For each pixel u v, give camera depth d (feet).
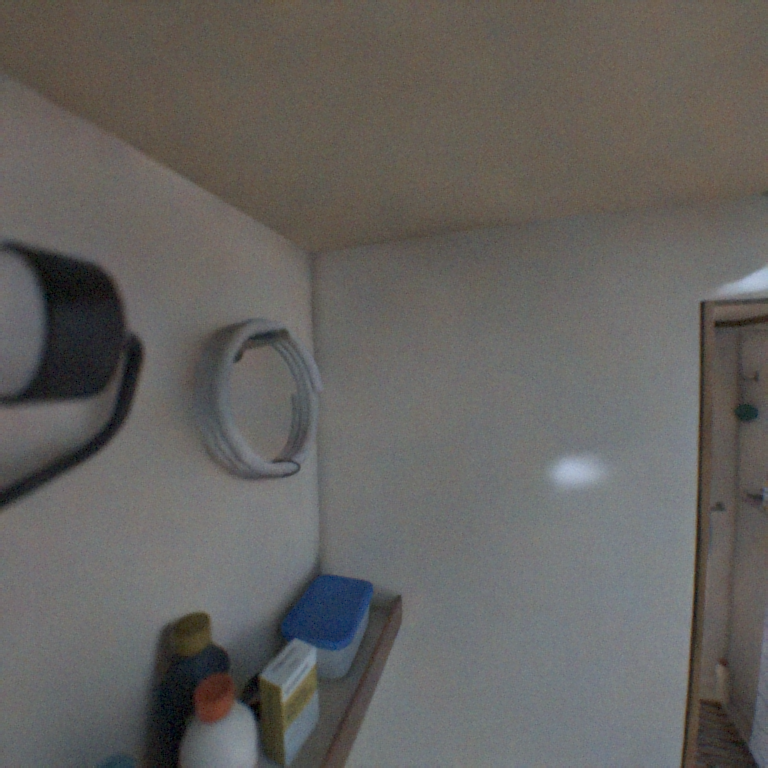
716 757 4.847
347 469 1.937
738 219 1.323
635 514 1.482
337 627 1.482
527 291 1.597
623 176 1.193
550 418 1.584
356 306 1.883
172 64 0.712
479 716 1.739
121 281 0.957
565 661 1.594
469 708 1.755
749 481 5.138
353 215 1.488
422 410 1.782
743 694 5.079
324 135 0.964
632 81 0.777
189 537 1.163
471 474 1.712
